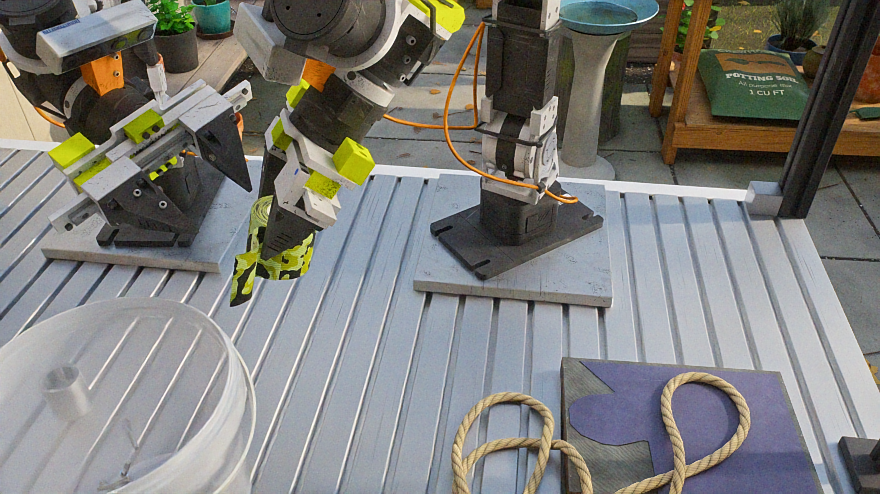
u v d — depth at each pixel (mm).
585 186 1049
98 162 574
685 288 899
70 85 600
